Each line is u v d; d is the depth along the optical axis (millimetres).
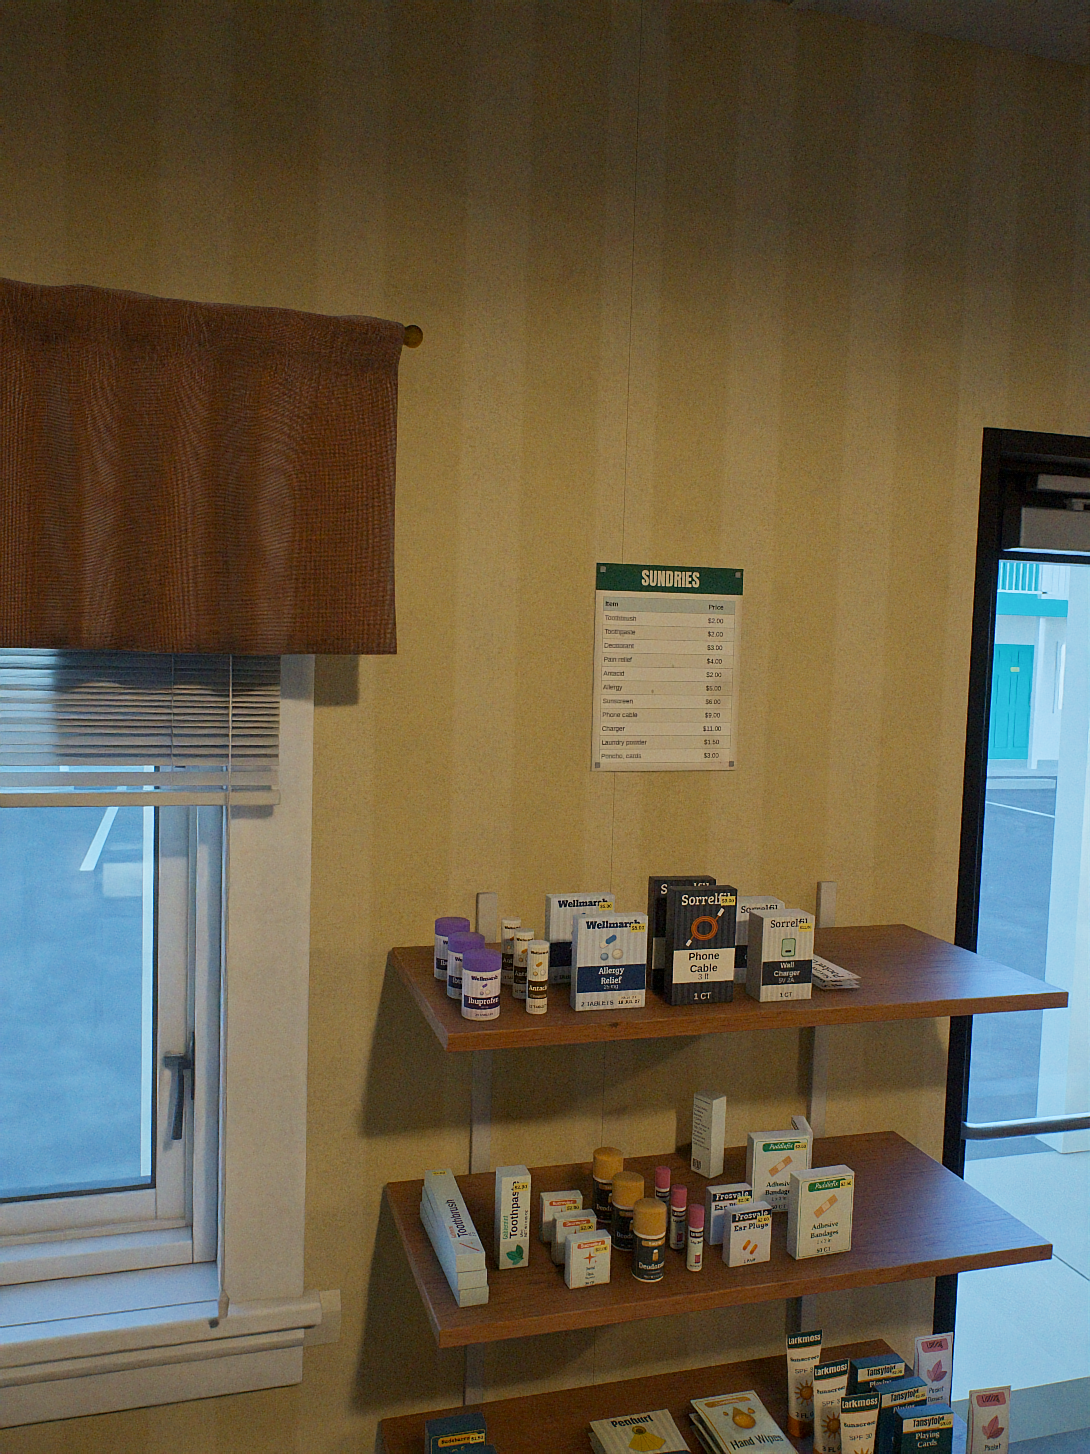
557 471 1429
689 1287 1207
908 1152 1550
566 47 1393
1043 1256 1317
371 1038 1416
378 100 1336
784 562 1525
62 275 1256
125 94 1261
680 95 1438
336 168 1329
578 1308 1163
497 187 1382
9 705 1225
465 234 1376
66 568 1119
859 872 1591
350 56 1324
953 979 1334
